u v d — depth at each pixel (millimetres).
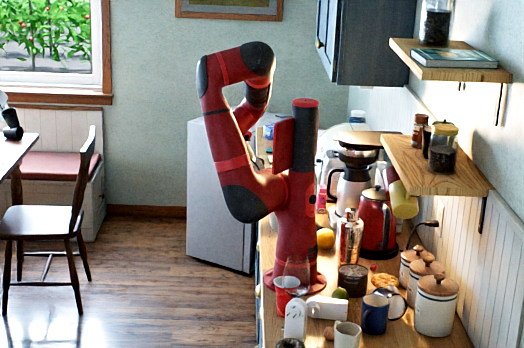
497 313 2099
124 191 5419
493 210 2159
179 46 5100
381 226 2798
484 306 2210
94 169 5067
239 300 4408
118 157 5338
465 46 2436
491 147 2226
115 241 5072
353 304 2508
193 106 5233
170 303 4344
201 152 4628
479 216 2282
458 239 2491
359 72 3335
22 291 4401
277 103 5237
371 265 2728
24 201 4961
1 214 4977
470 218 2370
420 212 3021
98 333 4022
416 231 3081
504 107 2128
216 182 4630
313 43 5111
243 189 2367
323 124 5291
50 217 4232
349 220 2637
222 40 5093
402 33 3284
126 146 5314
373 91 4189
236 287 4551
